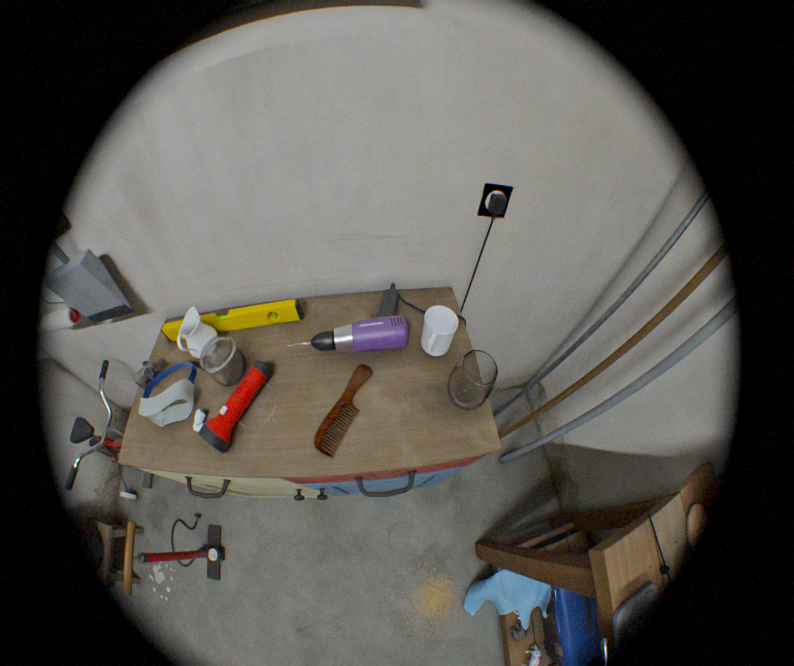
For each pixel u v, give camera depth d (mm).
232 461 418
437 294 665
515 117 332
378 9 193
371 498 1087
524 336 948
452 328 530
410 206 485
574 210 490
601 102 270
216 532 926
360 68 267
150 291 523
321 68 258
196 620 676
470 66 266
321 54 240
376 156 393
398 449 448
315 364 540
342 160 392
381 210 486
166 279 510
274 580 856
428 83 293
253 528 973
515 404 1350
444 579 892
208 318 543
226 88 243
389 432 465
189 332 504
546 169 412
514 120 337
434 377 530
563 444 1043
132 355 720
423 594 858
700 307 371
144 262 449
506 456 1126
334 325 600
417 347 570
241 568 863
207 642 628
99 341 612
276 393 500
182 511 959
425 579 894
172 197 359
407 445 452
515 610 645
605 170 391
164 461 399
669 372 496
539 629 591
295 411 481
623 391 558
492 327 873
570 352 778
